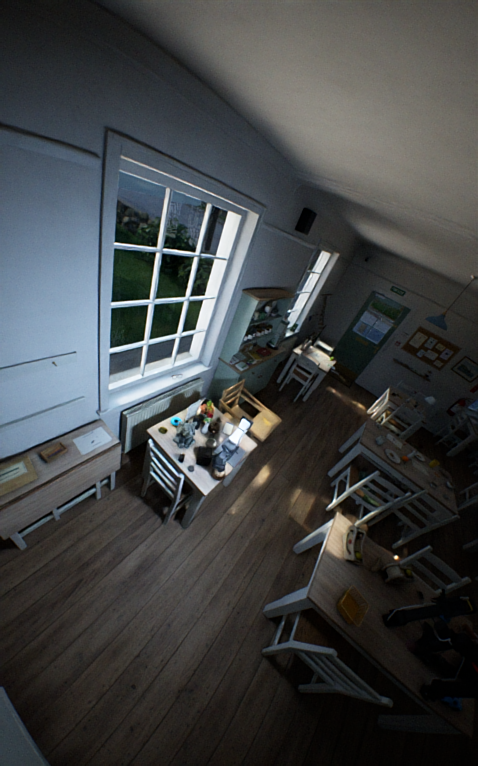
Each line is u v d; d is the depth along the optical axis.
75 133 0.786
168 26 0.600
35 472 1.298
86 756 0.949
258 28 0.510
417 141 0.728
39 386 1.294
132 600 1.552
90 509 1.906
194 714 1.209
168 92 0.908
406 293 4.595
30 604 1.356
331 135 0.968
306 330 5.566
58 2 0.502
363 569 1.515
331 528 1.699
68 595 1.457
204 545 1.981
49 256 0.972
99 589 1.538
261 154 1.460
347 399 4.923
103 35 0.639
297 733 1.241
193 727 1.167
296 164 1.592
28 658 1.171
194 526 2.076
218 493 2.399
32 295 1.010
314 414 4.082
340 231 3.422
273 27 0.490
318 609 1.319
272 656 1.534
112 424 2.024
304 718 1.308
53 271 1.019
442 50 0.358
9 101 0.611
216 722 1.205
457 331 4.272
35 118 0.683
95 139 0.841
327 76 0.607
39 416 1.374
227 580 1.831
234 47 0.621
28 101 0.643
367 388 5.617
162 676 1.304
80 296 1.182
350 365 5.726
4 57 0.534
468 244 1.441
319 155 1.257
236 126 1.201
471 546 2.708
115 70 0.743
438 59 0.386
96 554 1.687
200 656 1.432
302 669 1.516
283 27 0.479
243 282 2.274
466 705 1.014
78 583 1.523
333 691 1.203
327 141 1.043
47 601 1.397
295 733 1.239
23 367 1.147
